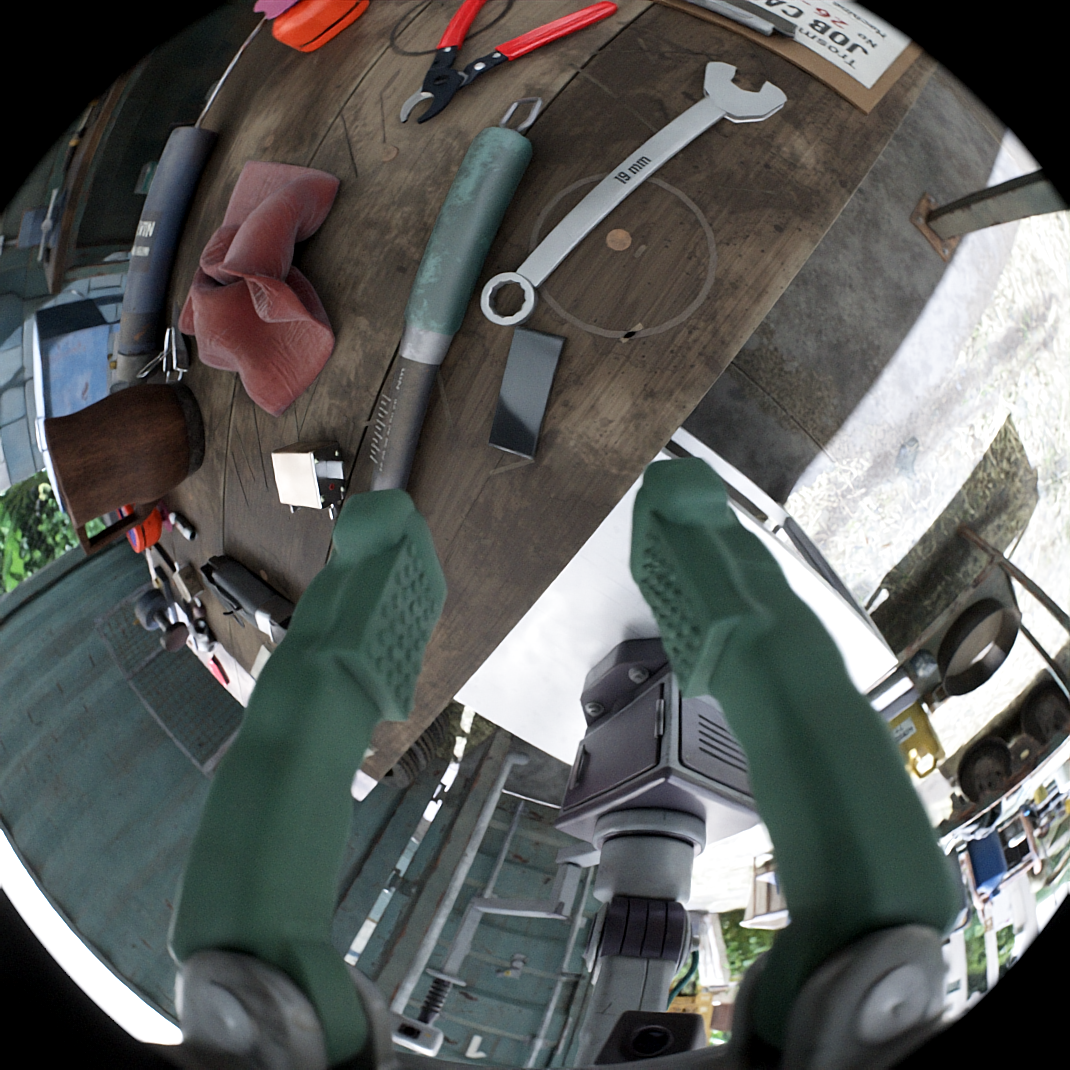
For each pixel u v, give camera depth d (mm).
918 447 726
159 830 839
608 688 474
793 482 914
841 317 668
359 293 195
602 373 185
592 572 456
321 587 64
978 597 627
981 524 702
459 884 1020
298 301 165
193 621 495
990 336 449
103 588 1357
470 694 632
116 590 1407
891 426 737
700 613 51
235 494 317
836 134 72
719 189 120
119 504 220
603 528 427
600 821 328
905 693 832
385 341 207
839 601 375
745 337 155
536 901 401
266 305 160
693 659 55
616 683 466
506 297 178
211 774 933
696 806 289
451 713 1835
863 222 501
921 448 721
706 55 68
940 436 678
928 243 427
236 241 131
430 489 246
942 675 694
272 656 51
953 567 804
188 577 423
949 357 562
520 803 1946
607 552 439
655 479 69
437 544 265
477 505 241
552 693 572
